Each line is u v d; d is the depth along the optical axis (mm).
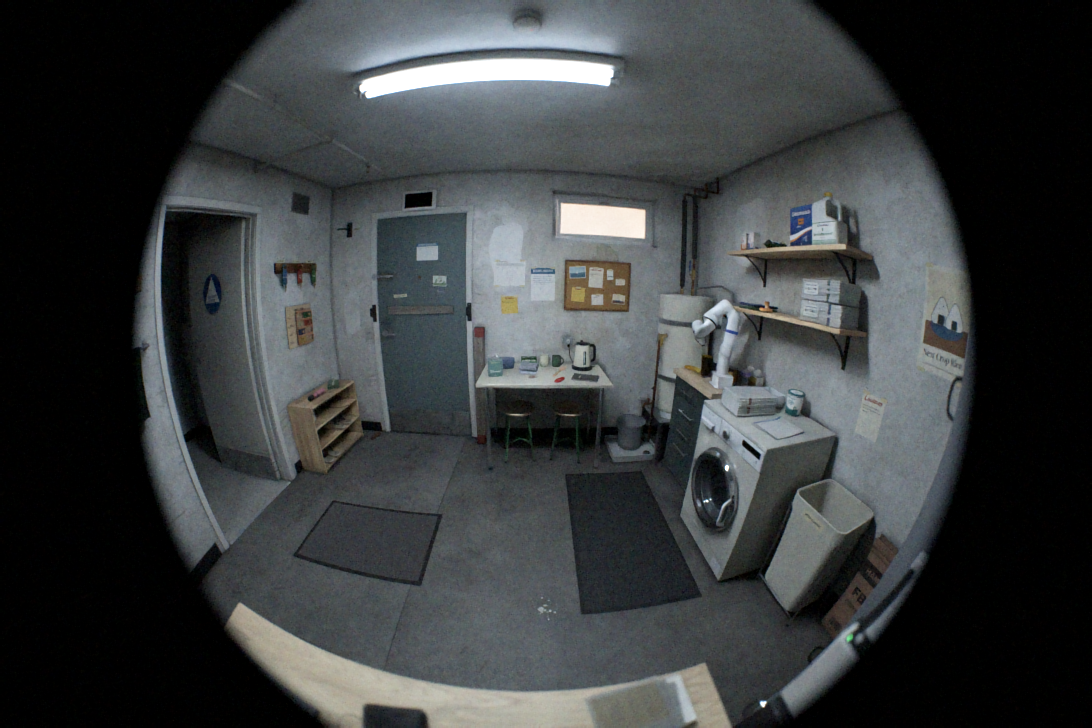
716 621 1068
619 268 2717
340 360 2730
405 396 2856
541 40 867
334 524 1567
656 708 326
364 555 1398
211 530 890
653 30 746
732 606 1130
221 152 907
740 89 981
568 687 833
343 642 832
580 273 2705
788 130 1179
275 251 1718
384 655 848
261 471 1771
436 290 2666
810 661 444
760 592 1164
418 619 1090
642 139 1750
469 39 828
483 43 864
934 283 565
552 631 1118
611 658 966
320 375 2432
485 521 1856
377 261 2564
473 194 2506
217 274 1404
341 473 2122
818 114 908
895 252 775
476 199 2518
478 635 1065
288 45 492
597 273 2714
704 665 420
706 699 334
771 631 907
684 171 2223
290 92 795
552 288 2730
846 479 1053
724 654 874
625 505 2036
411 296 2660
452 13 661
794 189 1410
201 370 1507
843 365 1158
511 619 1173
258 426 1700
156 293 625
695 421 1980
